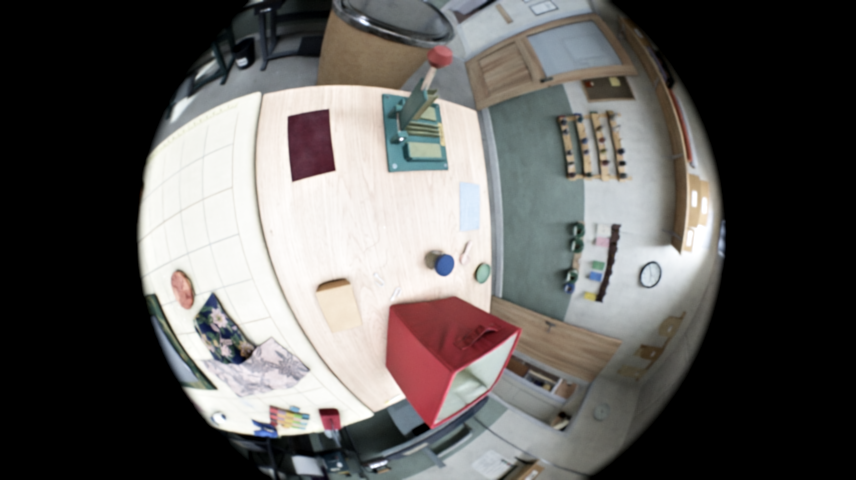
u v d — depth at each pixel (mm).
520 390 1996
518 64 1066
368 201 387
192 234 98
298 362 265
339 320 322
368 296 411
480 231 643
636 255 752
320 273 334
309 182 299
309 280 318
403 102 354
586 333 1132
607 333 970
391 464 499
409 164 424
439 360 253
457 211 559
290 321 272
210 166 117
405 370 341
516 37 847
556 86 967
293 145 257
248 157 186
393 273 448
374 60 400
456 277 594
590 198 1122
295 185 280
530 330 1811
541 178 1521
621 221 877
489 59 1279
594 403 576
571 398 1168
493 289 2369
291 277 291
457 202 554
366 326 412
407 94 396
